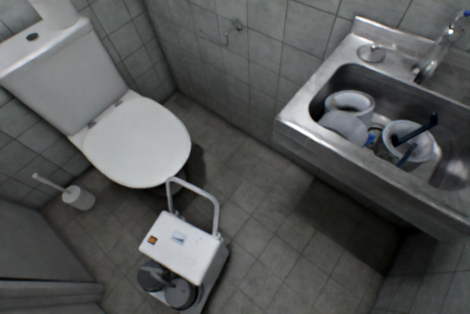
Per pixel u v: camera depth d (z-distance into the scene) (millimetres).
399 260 1111
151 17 1289
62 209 1394
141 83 1493
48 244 1146
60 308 928
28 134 1135
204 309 1115
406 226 1180
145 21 1296
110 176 973
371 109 584
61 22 871
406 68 598
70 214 1376
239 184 1400
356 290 1115
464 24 448
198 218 1320
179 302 860
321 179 1377
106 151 1023
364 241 1213
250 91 1198
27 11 904
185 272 846
